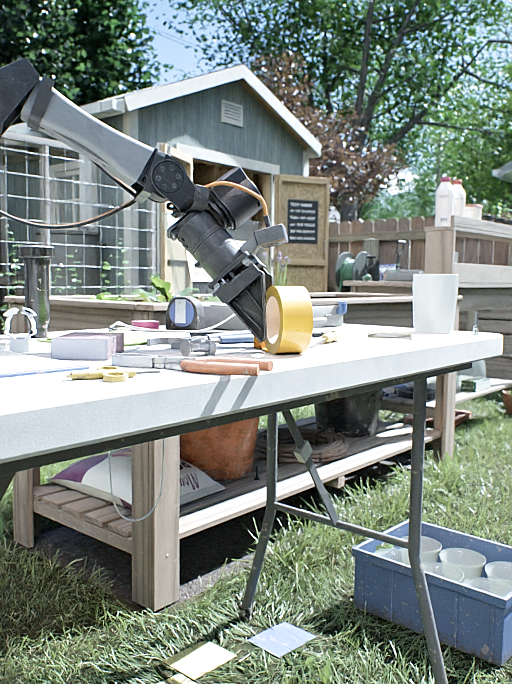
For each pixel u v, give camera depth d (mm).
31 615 1658
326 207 7162
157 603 1686
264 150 6895
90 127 874
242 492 2115
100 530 1846
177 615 1667
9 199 6896
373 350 969
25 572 1849
